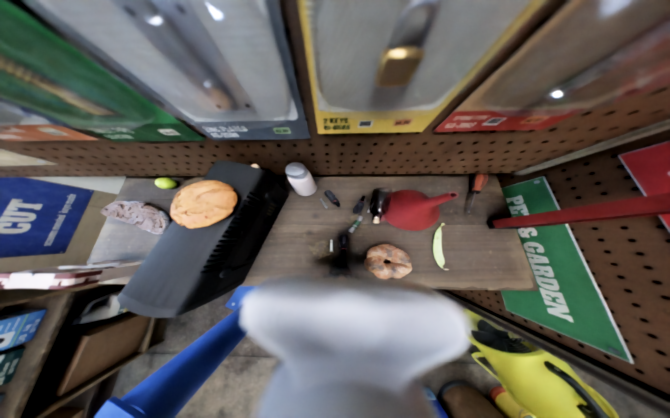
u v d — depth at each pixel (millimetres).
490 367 926
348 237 318
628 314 219
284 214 338
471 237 311
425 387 906
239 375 952
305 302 56
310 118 173
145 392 343
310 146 227
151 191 367
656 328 200
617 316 227
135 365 985
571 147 226
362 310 53
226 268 216
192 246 182
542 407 633
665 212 168
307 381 50
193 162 279
